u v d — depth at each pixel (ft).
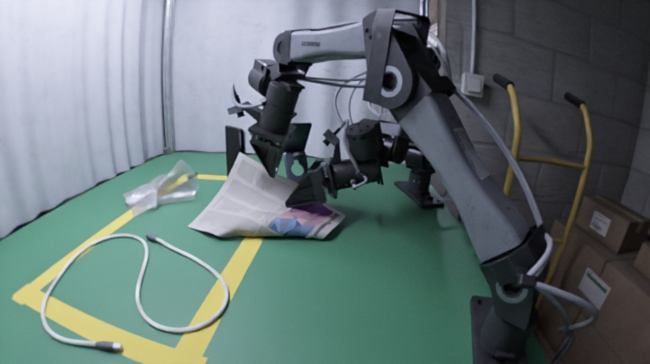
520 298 0.773
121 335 0.921
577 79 2.871
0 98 1.249
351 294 1.352
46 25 1.537
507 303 0.812
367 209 2.330
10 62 1.268
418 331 1.106
